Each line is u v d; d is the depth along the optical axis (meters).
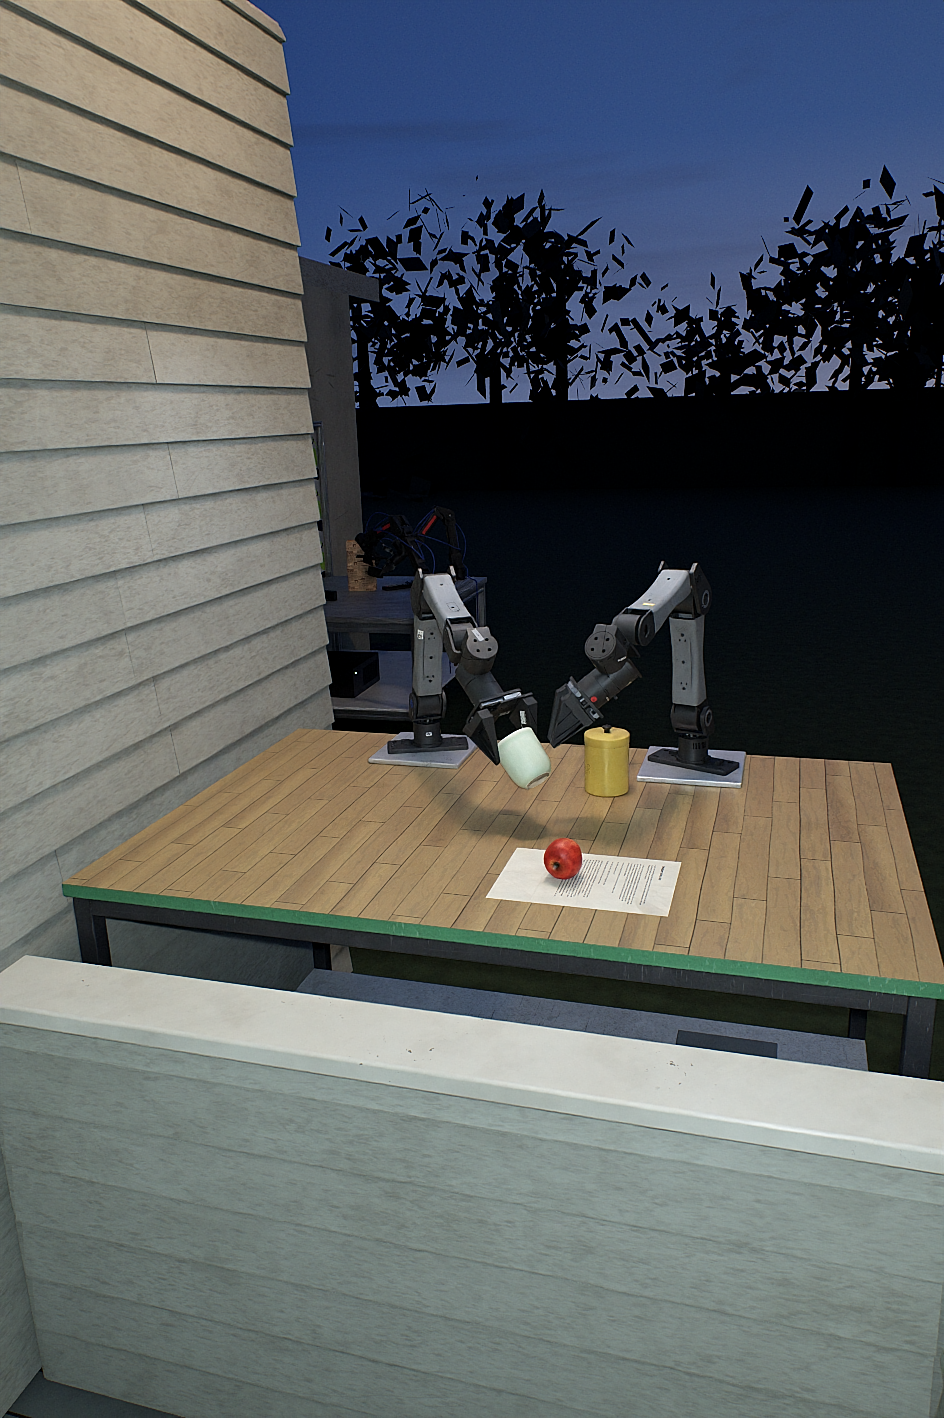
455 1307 1.548
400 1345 1.603
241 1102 1.568
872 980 1.444
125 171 1.962
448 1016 1.563
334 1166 1.539
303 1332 1.653
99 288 1.909
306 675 2.821
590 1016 2.560
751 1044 2.182
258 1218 1.626
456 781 2.262
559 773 2.291
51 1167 1.716
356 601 5.630
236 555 2.437
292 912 1.696
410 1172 1.502
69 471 1.858
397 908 1.687
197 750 2.304
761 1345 1.416
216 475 2.325
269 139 2.496
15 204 1.694
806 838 1.905
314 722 2.880
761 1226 1.361
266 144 2.480
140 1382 1.806
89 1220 1.727
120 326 1.982
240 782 2.301
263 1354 1.700
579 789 2.190
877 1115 1.315
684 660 2.173
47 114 1.762
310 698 2.864
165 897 1.763
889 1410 1.378
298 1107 1.539
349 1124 1.518
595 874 1.785
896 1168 1.289
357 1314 1.617
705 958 1.507
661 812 2.050
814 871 1.769
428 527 5.853
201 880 1.814
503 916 1.648
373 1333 1.614
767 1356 1.416
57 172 1.797
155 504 2.121
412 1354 1.599
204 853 1.928
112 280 1.947
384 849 1.919
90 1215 1.725
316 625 2.869
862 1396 1.386
